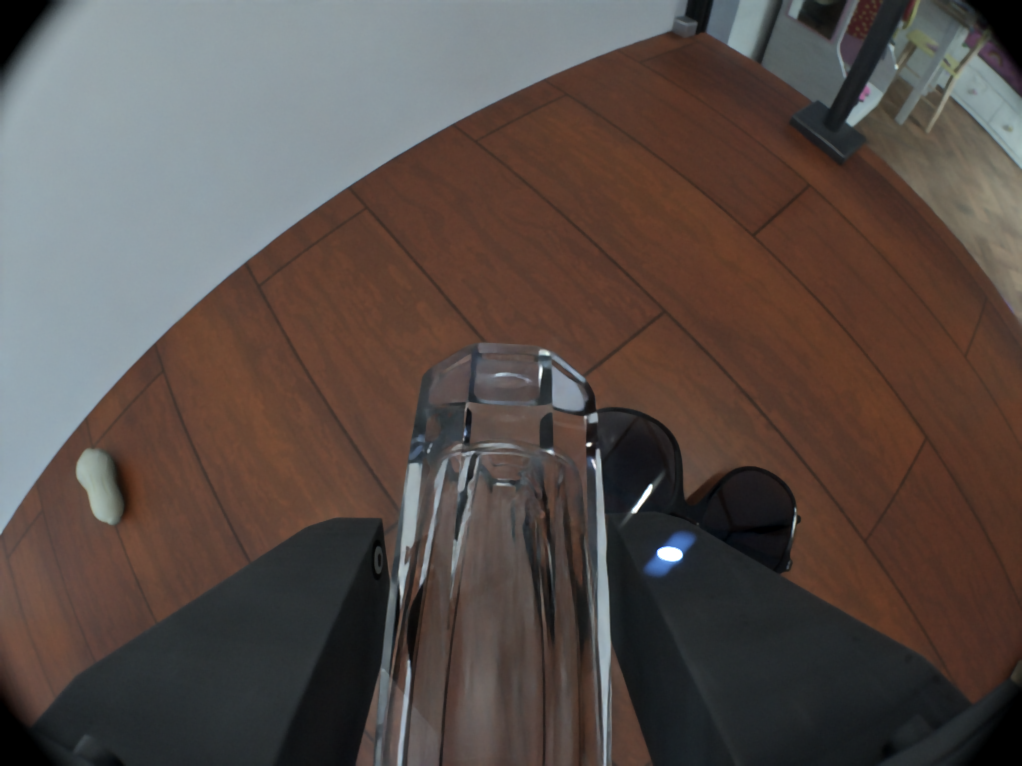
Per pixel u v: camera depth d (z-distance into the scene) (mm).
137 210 198
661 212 286
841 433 232
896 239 276
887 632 189
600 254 276
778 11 1072
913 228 279
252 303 280
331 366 261
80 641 203
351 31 207
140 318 252
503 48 286
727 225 281
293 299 278
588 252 277
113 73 129
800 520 212
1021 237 1217
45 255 163
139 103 153
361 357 262
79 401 247
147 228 212
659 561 73
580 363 254
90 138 144
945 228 280
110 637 207
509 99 331
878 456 225
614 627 84
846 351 248
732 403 242
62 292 187
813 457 229
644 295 266
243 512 235
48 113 114
